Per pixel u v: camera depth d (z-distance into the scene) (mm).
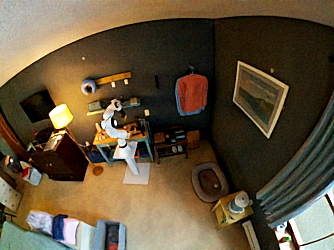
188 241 1375
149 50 1753
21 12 134
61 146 1922
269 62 859
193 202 1875
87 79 1805
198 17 1434
